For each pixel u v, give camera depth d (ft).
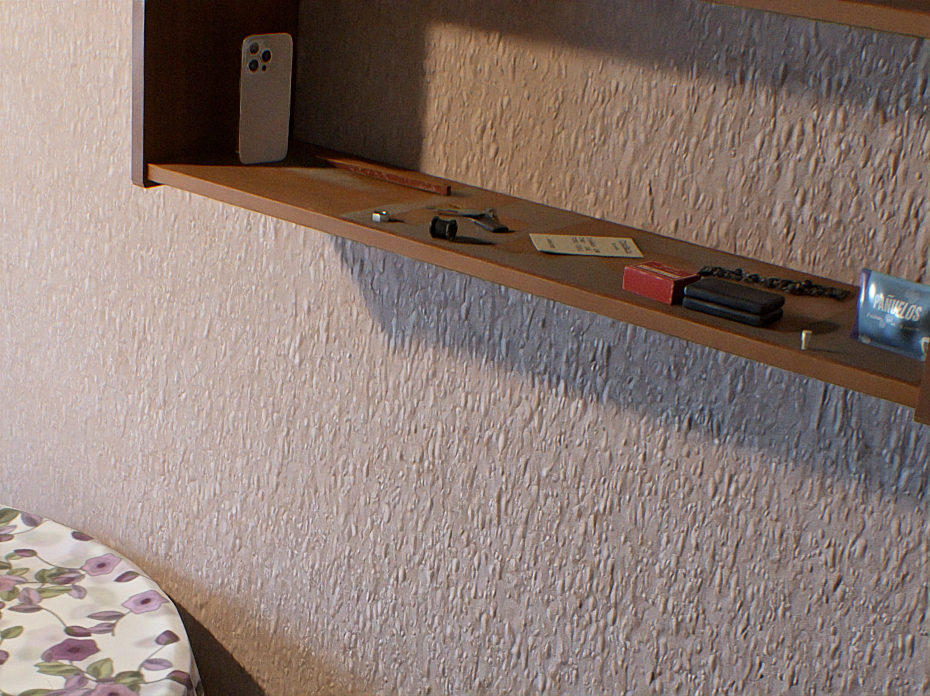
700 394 6.644
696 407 6.671
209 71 7.137
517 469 7.328
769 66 6.086
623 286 5.881
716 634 6.908
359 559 8.089
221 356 8.308
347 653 8.321
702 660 6.987
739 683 6.902
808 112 6.041
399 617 8.027
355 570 8.127
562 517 7.244
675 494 6.847
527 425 7.227
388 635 8.107
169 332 8.499
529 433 7.232
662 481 6.869
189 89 7.091
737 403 6.550
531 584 7.456
